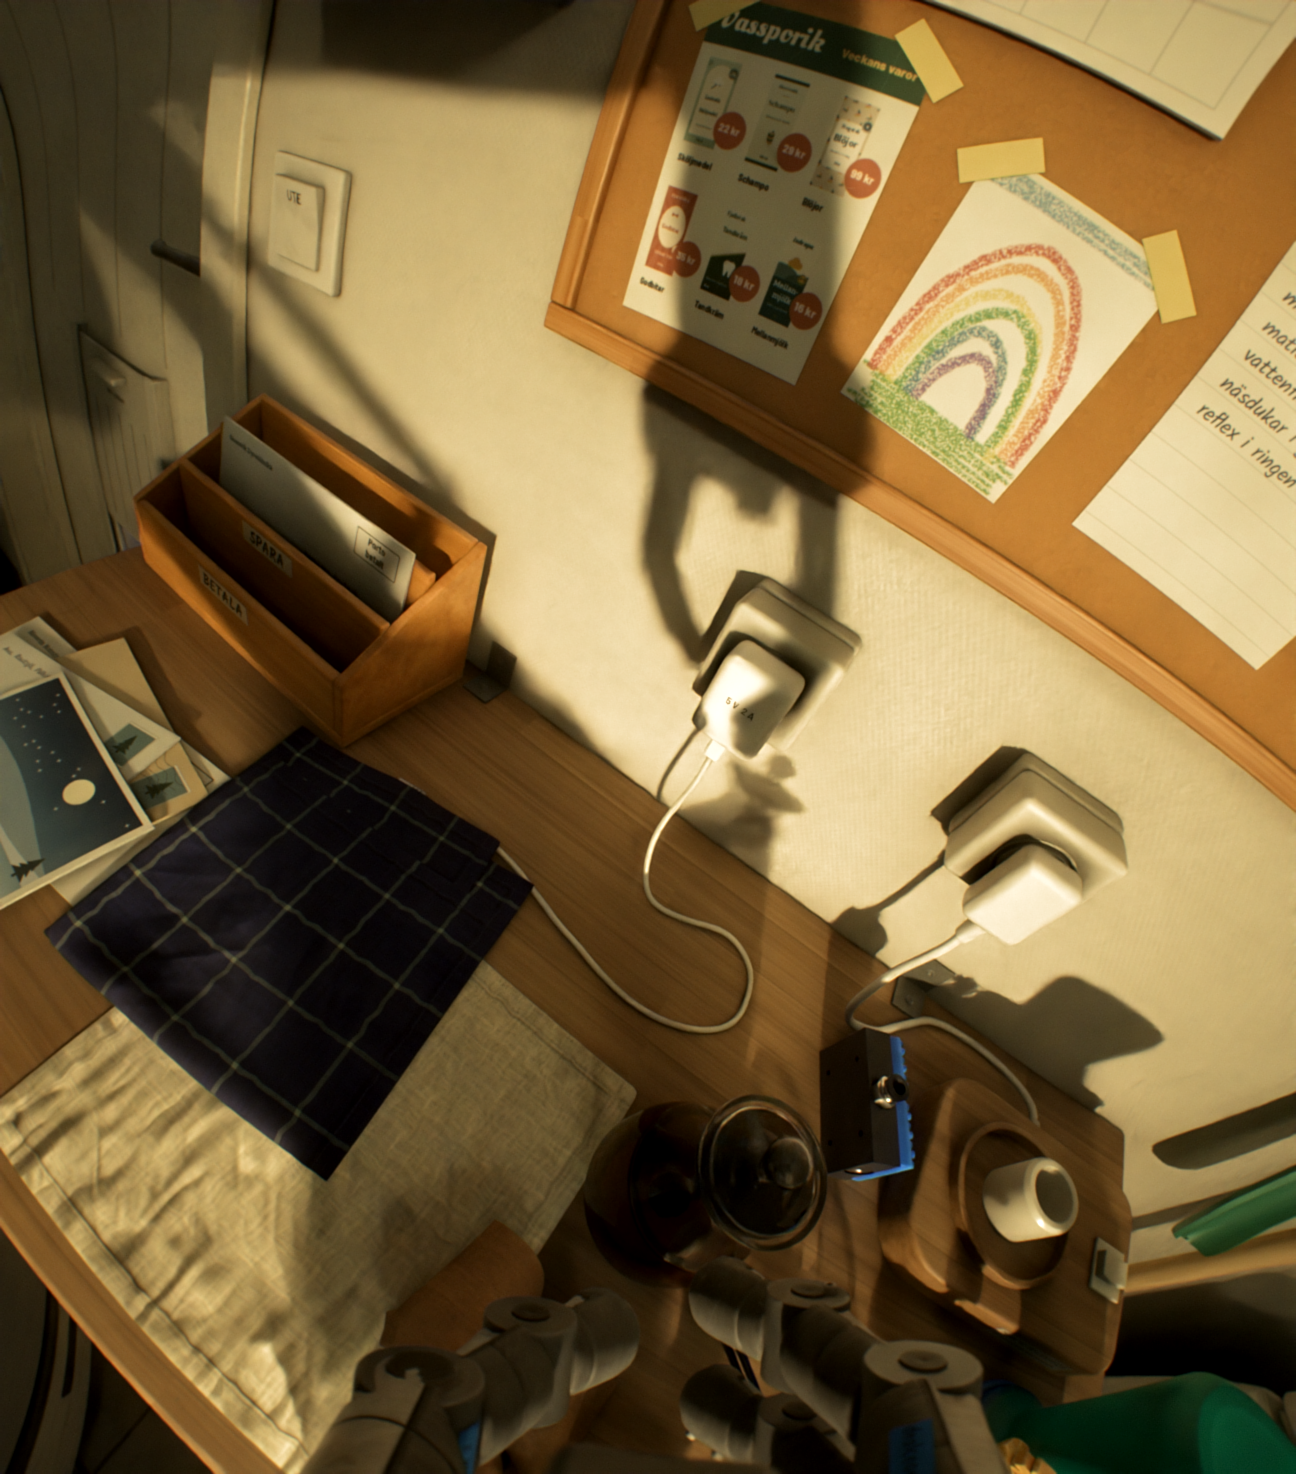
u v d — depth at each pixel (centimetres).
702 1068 33.4
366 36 27.5
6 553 126.3
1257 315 16.7
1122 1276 27.3
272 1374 17.9
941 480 25.6
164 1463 50.9
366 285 36.8
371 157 31.8
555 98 25.7
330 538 40.3
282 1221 22.0
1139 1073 36.2
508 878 37.3
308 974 29.1
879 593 30.7
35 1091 21.0
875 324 23.9
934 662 31.0
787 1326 9.2
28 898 26.2
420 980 31.0
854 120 20.2
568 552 39.5
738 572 34.2
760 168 22.7
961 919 37.9
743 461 30.9
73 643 36.9
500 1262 21.2
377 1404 6.2
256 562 41.3
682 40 21.1
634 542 36.6
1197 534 21.4
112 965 25.3
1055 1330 25.1
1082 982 35.3
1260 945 28.1
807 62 19.7
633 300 28.2
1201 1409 15.2
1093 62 14.8
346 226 35.1
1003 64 16.7
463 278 33.3
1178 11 12.9
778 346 26.2
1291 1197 27.9
